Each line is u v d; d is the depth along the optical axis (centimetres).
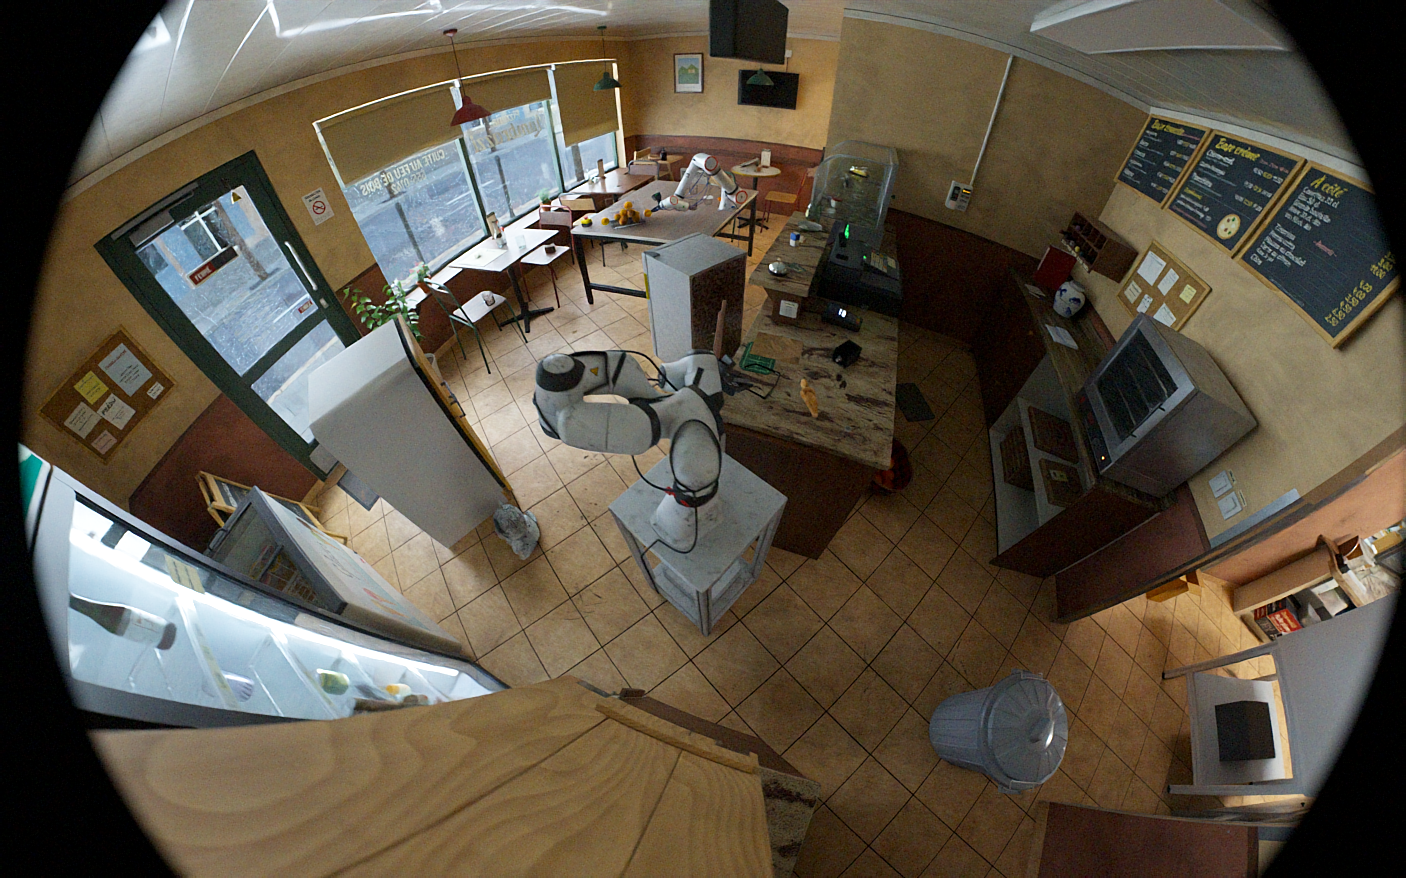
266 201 115.1
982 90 156.7
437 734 29.7
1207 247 88.3
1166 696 116.8
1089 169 156.6
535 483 215.0
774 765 74.1
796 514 161.2
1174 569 91.8
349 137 144.3
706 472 77.6
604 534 197.3
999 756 86.4
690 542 104.5
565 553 189.3
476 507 188.0
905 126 196.1
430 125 193.1
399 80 152.0
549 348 292.5
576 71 293.1
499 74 218.0
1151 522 110.7
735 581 169.1
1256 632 119.6
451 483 166.5
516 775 30.4
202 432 112.2
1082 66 106.6
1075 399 144.4
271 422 157.6
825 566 188.2
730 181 261.2
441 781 23.0
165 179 58.8
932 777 119.4
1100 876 53.2
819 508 151.0
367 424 116.8
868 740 133.6
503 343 298.3
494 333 308.0
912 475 201.5
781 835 56.2
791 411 130.8
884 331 162.5
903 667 153.8
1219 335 84.8
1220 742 75.8
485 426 241.3
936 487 217.5
